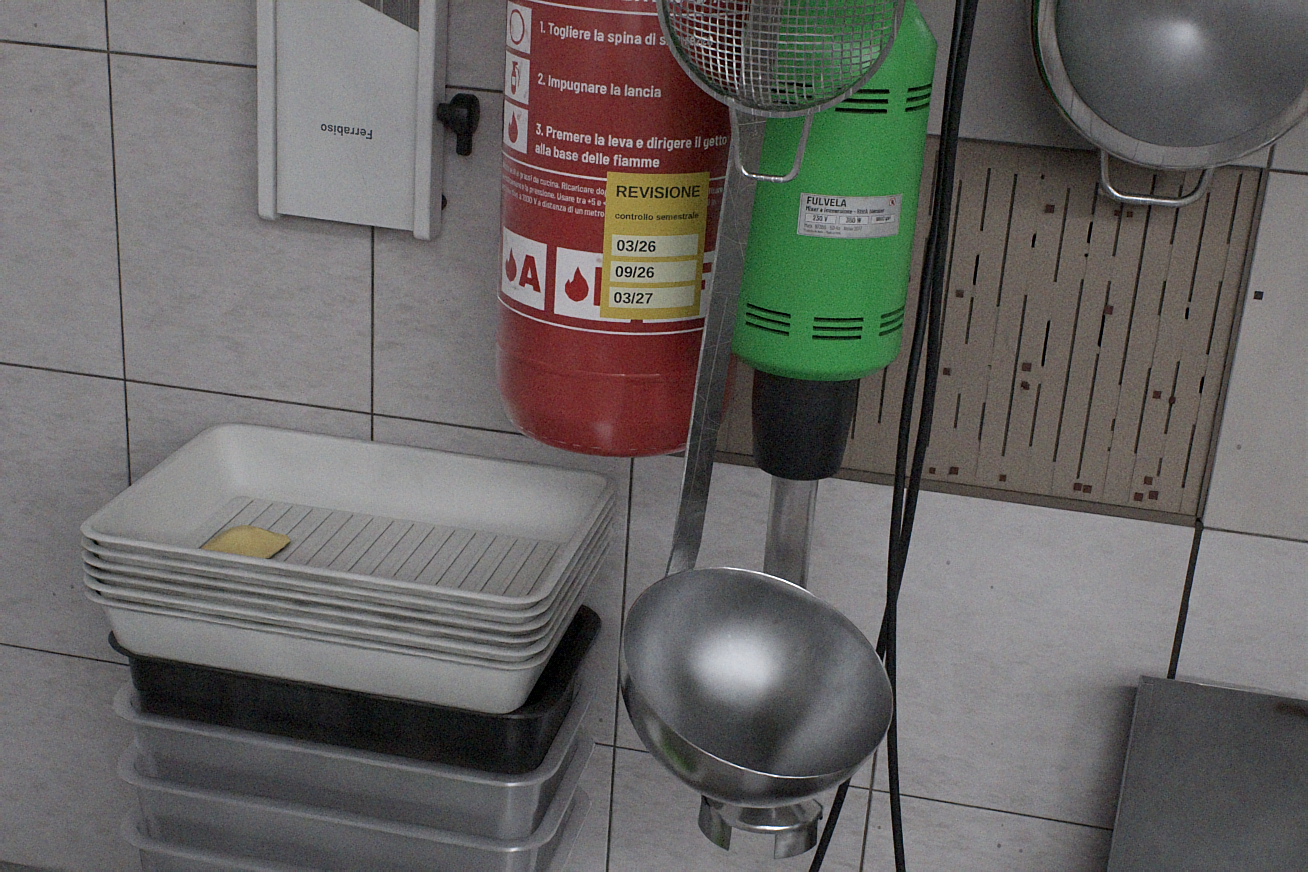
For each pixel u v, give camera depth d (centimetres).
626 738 137.7
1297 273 114.7
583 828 141.4
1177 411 120.0
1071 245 117.7
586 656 135.9
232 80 125.7
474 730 116.8
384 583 110.1
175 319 133.3
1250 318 116.3
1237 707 120.3
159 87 127.0
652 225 104.5
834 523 127.7
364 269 128.6
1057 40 102.4
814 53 83.0
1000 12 113.0
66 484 140.5
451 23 120.8
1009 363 121.3
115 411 137.2
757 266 96.8
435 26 117.0
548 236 106.1
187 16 124.7
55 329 135.8
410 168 121.3
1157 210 115.6
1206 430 120.0
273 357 132.6
